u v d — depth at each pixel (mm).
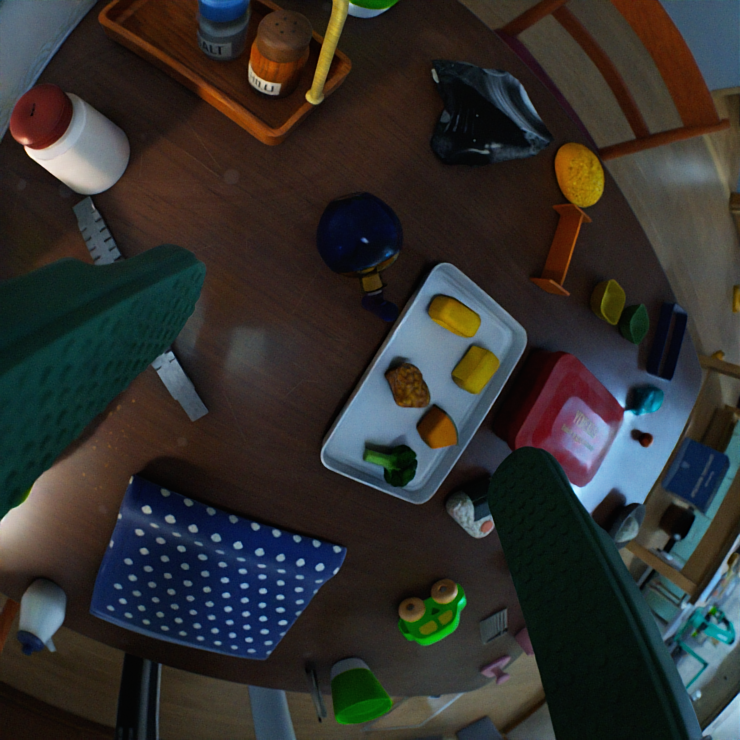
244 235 276
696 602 1051
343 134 277
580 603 59
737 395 2478
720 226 1740
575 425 365
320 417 331
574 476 397
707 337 1905
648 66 1242
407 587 423
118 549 292
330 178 284
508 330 363
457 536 423
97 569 297
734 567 1128
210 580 332
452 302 305
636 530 510
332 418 335
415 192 307
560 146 340
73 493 275
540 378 351
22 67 168
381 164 292
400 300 327
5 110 166
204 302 279
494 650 558
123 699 534
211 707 1368
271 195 274
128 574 301
